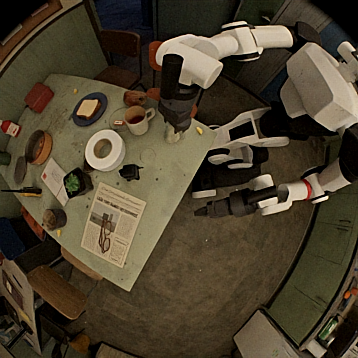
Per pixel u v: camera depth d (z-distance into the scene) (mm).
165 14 669
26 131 476
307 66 157
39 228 748
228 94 1307
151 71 1233
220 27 711
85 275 1246
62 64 498
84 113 483
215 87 1294
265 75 940
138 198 546
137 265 553
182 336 1350
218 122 1307
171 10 599
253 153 994
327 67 105
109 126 527
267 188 371
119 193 536
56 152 507
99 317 1266
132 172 483
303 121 292
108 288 1269
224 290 1364
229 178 1155
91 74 840
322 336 440
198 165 560
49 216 474
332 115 173
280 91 322
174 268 1314
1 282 457
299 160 1401
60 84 483
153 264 1298
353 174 175
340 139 1074
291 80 247
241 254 1363
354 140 139
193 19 693
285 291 1213
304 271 1121
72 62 562
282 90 311
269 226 1381
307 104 231
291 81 252
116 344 1290
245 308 1399
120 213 538
